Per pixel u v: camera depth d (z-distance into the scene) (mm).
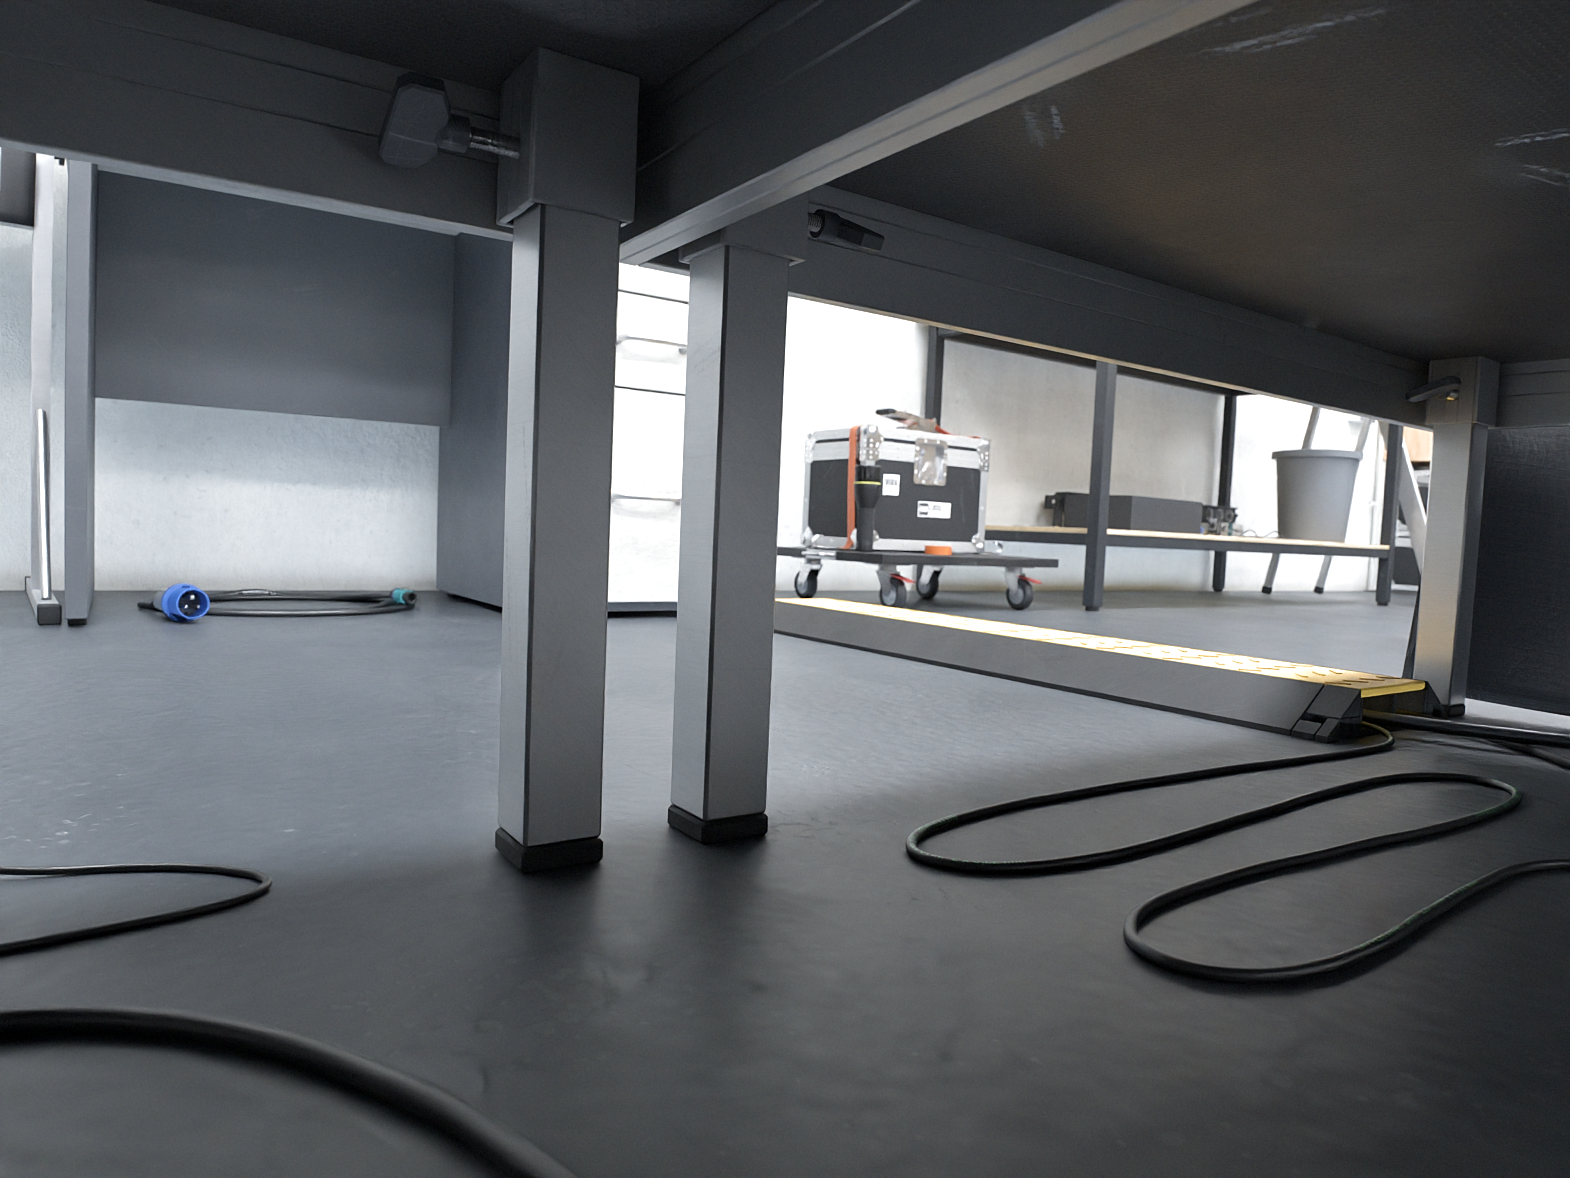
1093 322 750
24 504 1741
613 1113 281
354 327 1848
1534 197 553
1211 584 3813
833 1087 299
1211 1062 321
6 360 1709
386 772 639
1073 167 553
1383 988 380
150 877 438
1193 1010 357
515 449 475
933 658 1292
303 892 432
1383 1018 355
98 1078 282
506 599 486
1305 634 2000
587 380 466
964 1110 289
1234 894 480
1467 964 404
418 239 1899
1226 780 716
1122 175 561
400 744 718
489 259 1762
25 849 463
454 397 1937
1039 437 3205
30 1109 264
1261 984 381
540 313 451
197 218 1689
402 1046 310
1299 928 439
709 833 523
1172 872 509
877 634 1419
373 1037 315
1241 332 861
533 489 457
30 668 956
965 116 332
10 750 643
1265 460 3961
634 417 1692
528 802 466
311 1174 246
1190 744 841
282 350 1782
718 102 428
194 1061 294
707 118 436
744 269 509
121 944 370
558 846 477
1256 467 3928
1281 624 2241
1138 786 685
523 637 466
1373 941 412
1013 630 1316
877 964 387
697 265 527
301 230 1783
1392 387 1025
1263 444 3944
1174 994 370
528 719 464
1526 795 701
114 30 397
